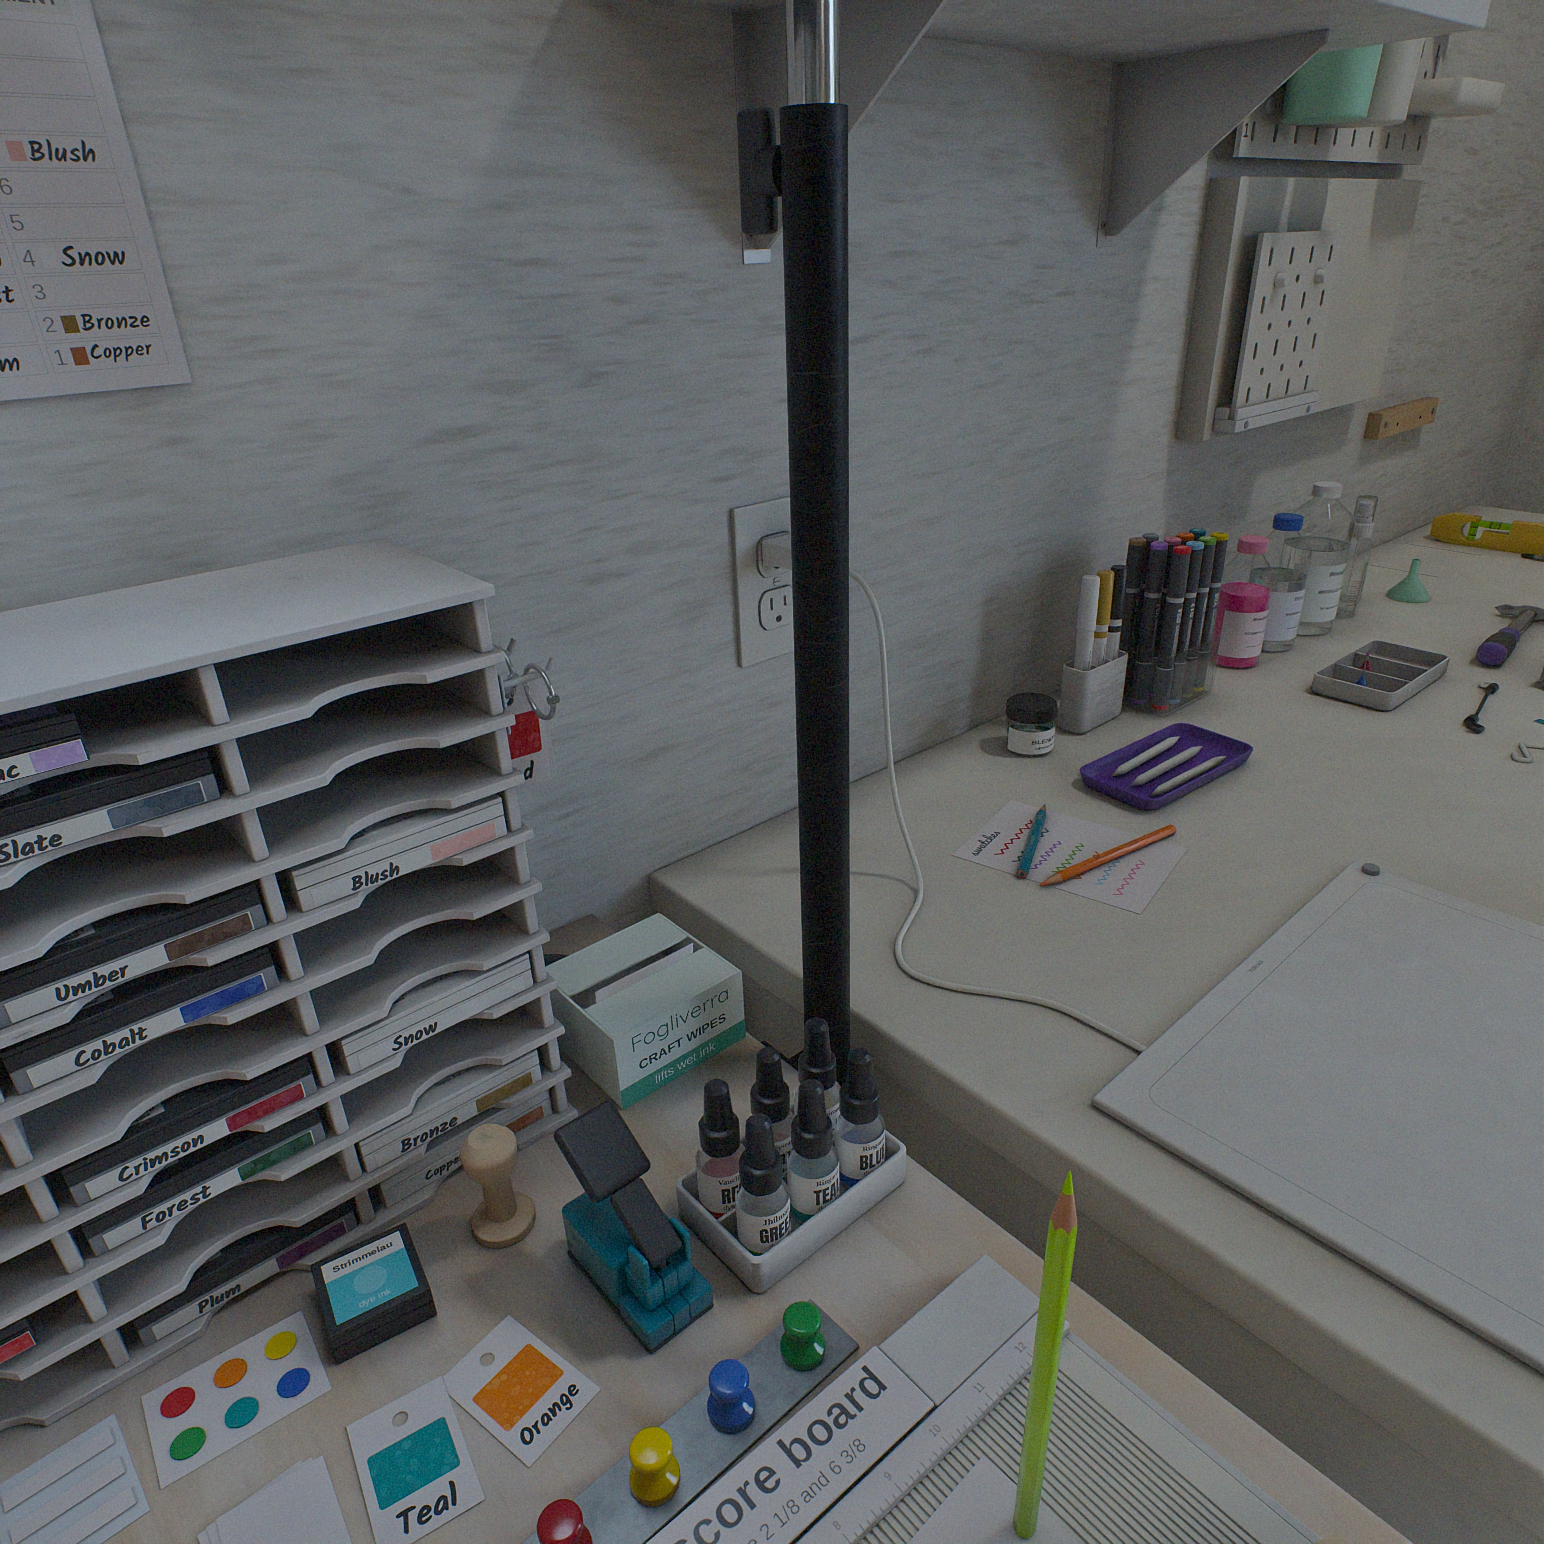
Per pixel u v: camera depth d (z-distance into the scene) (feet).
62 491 1.518
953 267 2.532
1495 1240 1.508
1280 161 3.311
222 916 1.336
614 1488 1.287
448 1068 1.678
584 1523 1.252
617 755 2.339
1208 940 2.199
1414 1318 1.426
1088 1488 1.255
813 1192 1.570
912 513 2.717
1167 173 2.682
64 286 1.435
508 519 1.986
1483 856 2.455
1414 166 3.907
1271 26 2.271
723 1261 1.569
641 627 2.269
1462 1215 1.548
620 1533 1.241
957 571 2.914
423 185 1.702
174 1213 1.426
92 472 1.534
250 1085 1.430
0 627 1.316
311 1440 1.359
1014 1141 1.786
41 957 1.220
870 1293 1.523
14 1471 1.336
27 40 1.333
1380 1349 1.388
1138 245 2.975
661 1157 1.764
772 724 2.629
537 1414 1.379
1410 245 4.095
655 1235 1.438
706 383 2.178
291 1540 1.249
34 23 1.332
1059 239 2.749
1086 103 2.651
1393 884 2.328
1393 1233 1.524
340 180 1.622
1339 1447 1.479
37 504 1.503
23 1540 1.262
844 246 1.353
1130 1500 1.239
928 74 2.296
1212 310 3.210
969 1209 1.649
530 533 2.025
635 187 1.939
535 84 1.765
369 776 1.553
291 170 1.575
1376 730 3.084
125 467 1.559
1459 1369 1.361
